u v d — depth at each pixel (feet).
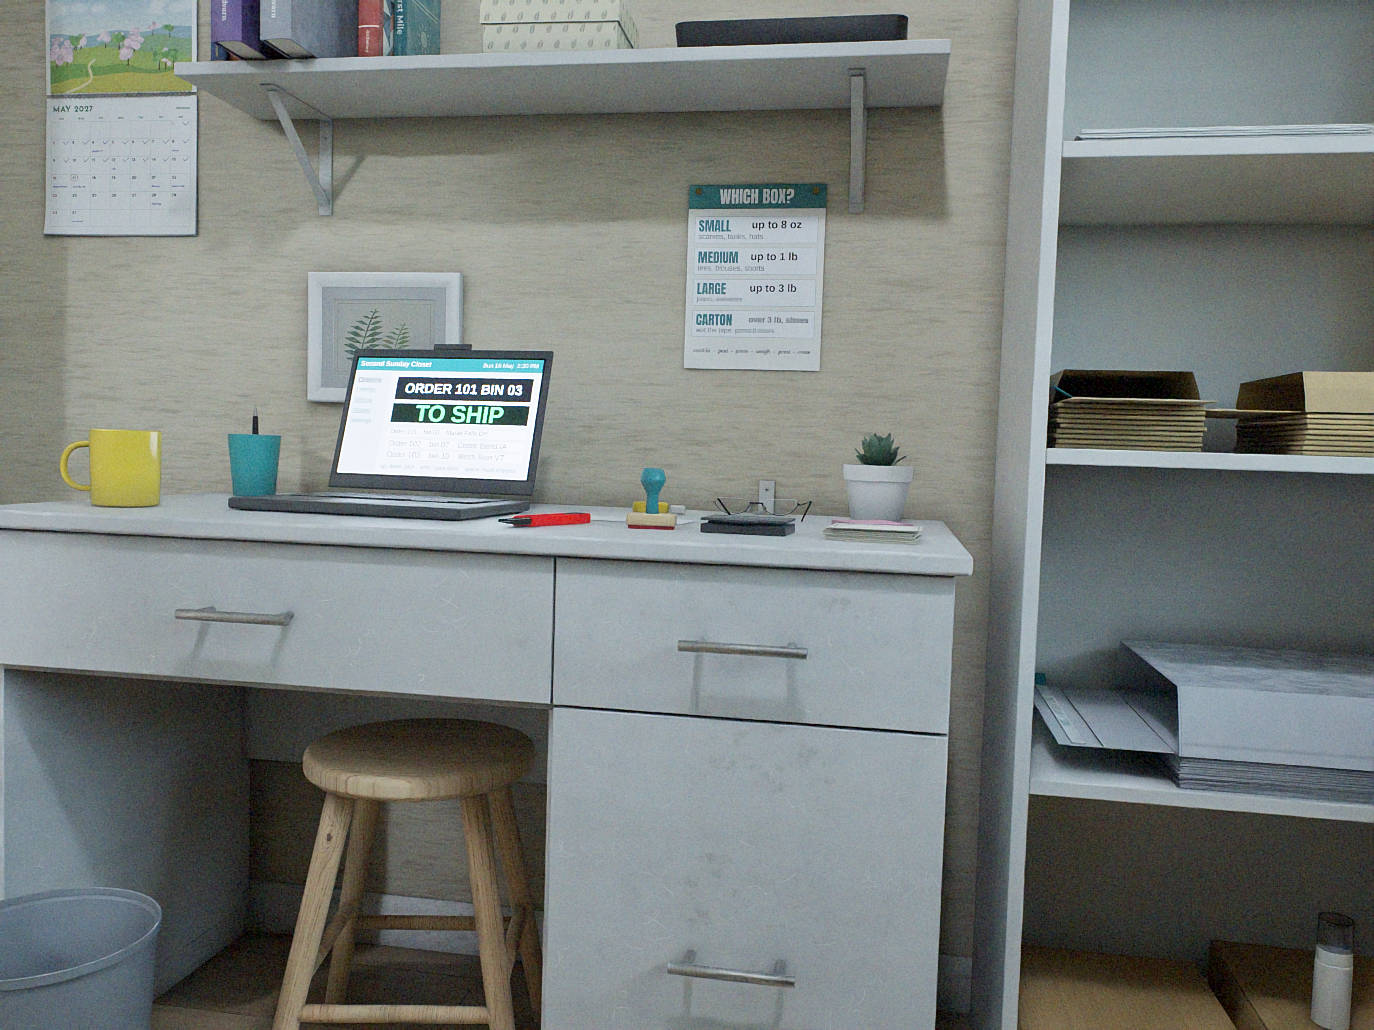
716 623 3.782
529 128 5.685
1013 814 4.158
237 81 5.293
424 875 6.012
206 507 4.658
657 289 5.614
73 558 4.203
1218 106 5.050
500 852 5.057
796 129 5.449
